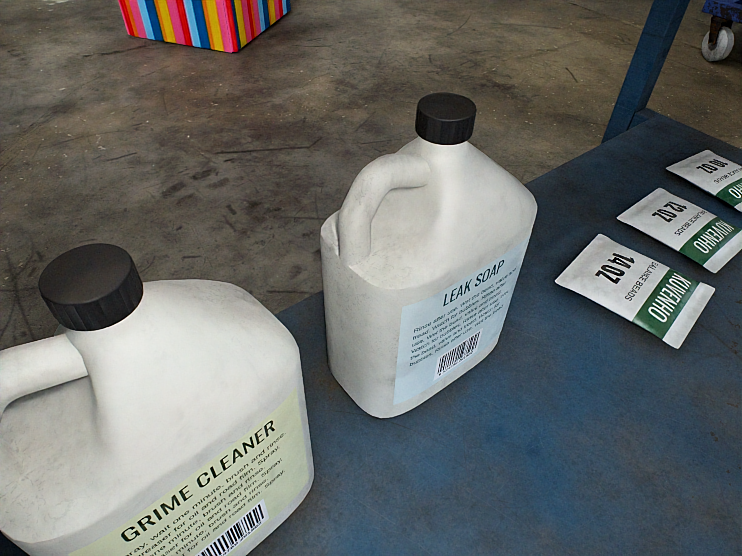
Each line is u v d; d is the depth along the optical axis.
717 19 1.622
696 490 0.484
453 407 0.540
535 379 0.566
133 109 1.403
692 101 1.498
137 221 1.079
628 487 0.485
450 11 1.967
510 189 0.428
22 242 1.027
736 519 0.466
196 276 0.972
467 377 0.566
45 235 1.043
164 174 1.197
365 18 1.900
